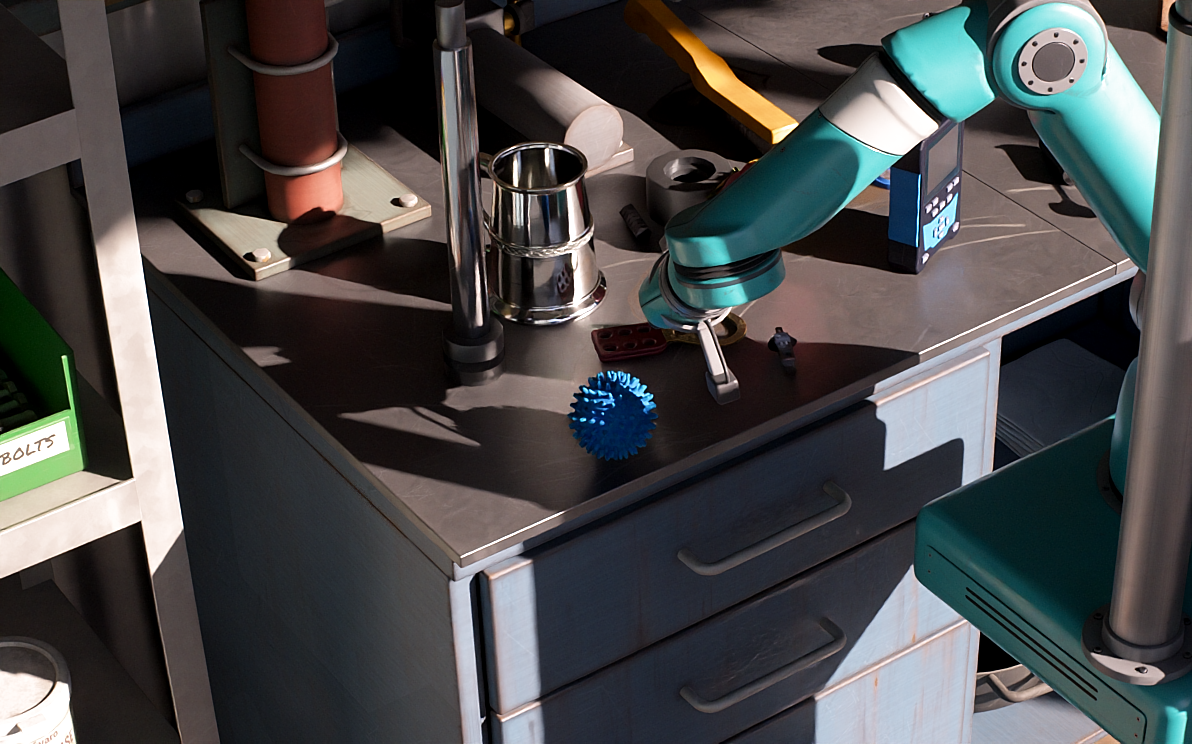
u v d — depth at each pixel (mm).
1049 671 1873
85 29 1819
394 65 2509
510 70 2358
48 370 2070
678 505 2036
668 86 2477
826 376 2061
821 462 2114
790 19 2588
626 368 2081
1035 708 2726
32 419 2087
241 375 2176
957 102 1698
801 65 2504
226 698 2555
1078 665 1838
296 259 2225
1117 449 1941
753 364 2079
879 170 1732
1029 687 2716
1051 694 2743
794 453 2088
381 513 2017
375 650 2138
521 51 2383
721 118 2391
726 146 2375
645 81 2487
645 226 2238
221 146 2254
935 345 2092
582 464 1975
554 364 2089
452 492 1952
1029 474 1988
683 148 2375
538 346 2112
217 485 2336
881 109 1704
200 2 2179
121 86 2423
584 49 2548
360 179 2327
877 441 2143
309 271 2222
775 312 2141
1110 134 1729
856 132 1711
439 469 1977
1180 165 1564
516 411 2037
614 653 2076
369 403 2054
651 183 2250
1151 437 1685
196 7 2426
